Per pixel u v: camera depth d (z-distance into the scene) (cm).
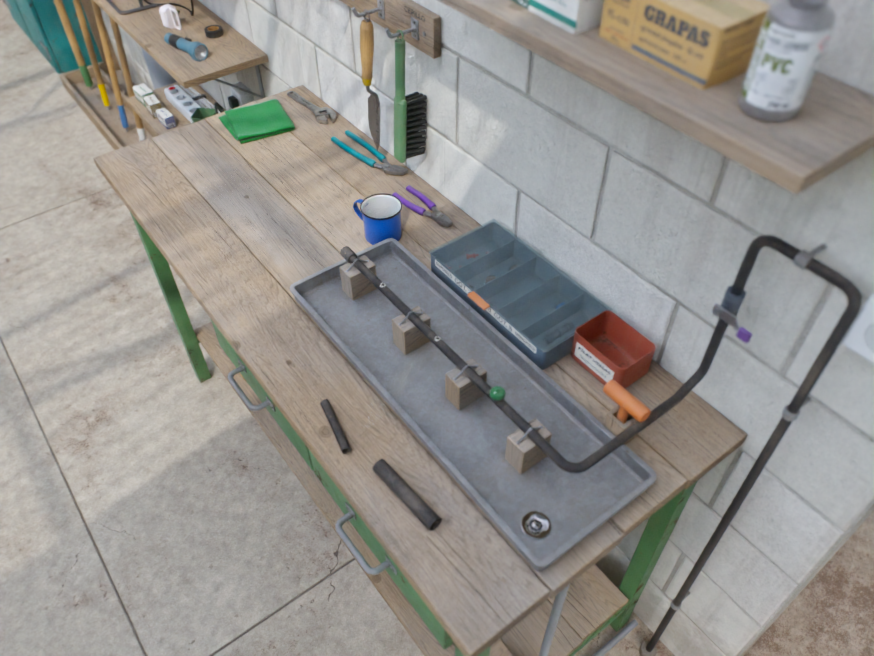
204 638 181.5
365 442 119.5
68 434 224.5
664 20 80.4
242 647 179.9
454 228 157.5
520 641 160.7
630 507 110.8
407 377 128.5
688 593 157.1
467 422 121.6
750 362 112.5
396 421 122.4
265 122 185.8
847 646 178.4
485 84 134.7
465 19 131.0
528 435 110.9
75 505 207.7
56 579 192.4
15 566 195.1
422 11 137.4
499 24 94.1
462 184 157.5
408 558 105.6
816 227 92.6
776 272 100.8
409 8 139.9
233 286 145.6
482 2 96.7
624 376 122.3
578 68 86.2
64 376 240.5
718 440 119.1
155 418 228.3
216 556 196.4
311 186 168.6
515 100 129.7
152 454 219.1
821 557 119.6
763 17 78.2
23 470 215.7
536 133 129.2
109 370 242.1
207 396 234.1
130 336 252.6
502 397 113.8
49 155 330.6
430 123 156.7
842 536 114.1
